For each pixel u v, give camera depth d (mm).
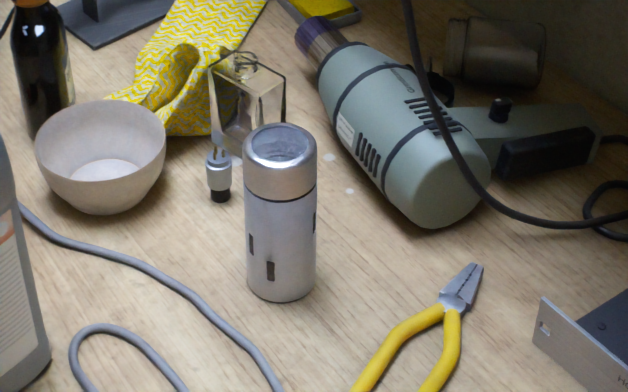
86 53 1043
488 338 793
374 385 762
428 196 837
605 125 970
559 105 934
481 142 883
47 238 863
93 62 1033
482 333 796
